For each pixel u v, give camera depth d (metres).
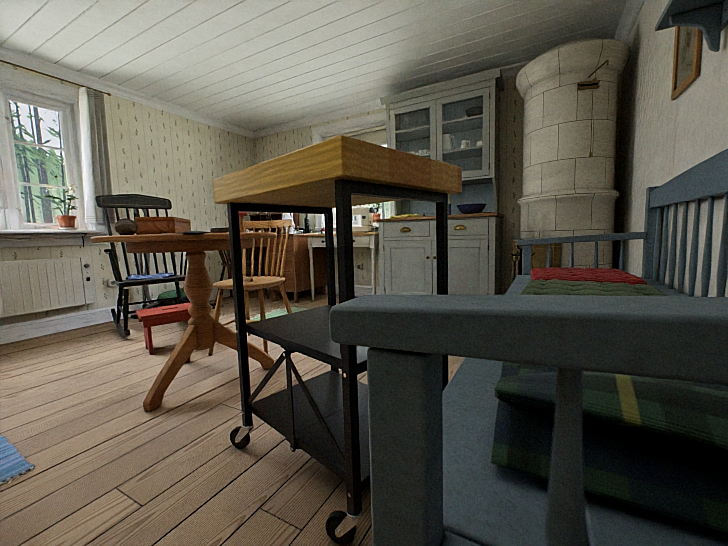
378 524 0.250
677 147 1.385
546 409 0.361
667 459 0.299
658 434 0.325
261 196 0.888
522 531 0.270
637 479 0.290
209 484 0.953
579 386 0.192
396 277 3.055
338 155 0.614
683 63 1.321
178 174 3.497
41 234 2.534
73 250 2.734
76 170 2.809
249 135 4.295
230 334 1.705
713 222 1.071
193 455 1.084
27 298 2.443
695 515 0.264
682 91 1.326
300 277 3.554
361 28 2.226
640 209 1.911
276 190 0.784
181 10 2.001
